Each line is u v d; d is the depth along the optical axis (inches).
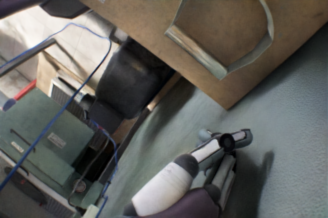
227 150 6.81
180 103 31.63
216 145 6.80
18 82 68.92
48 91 62.60
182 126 22.42
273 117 9.28
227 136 6.95
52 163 37.19
